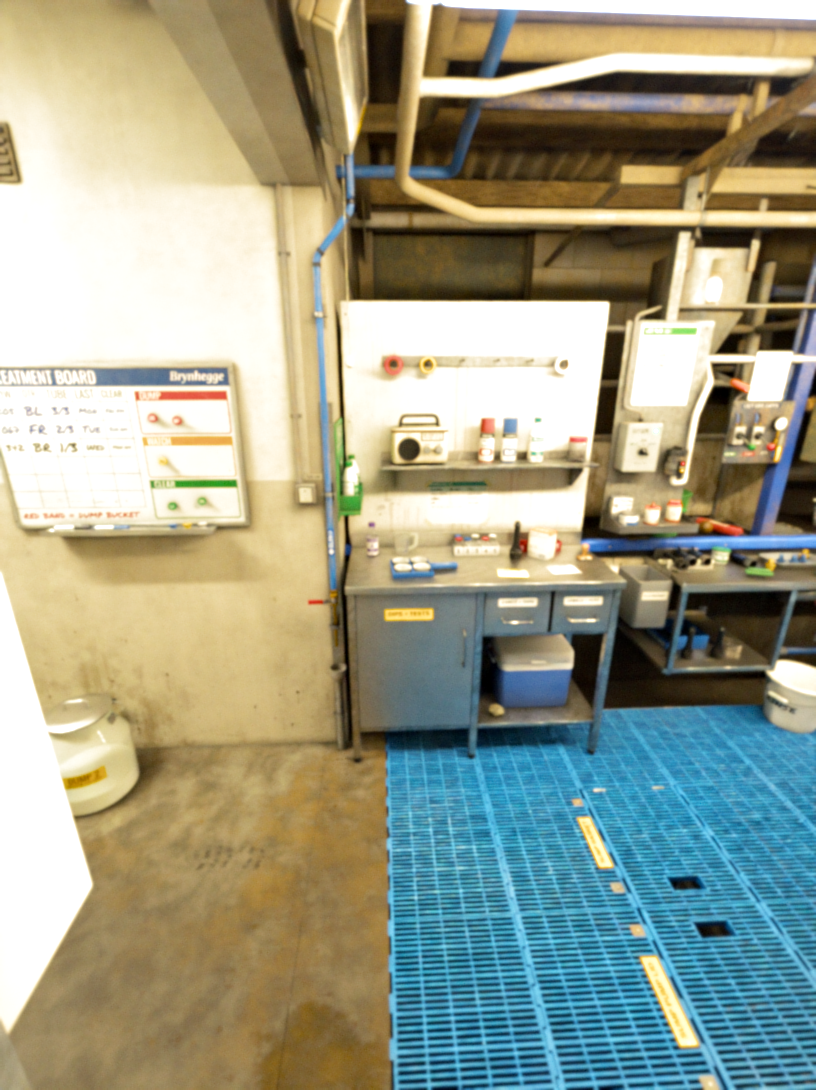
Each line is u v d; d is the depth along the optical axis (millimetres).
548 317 2119
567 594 2008
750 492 2699
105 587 2063
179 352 1779
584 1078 1234
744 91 2632
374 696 2128
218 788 2103
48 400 1800
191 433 1862
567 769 2207
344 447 2489
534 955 1493
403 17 1949
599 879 1717
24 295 1697
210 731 2325
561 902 1642
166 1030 1320
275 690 2267
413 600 1985
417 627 2026
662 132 2728
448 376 2180
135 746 2333
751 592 2893
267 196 1635
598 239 3575
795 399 2368
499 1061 1259
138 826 1924
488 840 1872
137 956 1490
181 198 1625
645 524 2329
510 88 1425
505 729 2464
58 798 299
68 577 2041
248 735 2342
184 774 2178
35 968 277
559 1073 1237
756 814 1973
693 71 1441
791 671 2569
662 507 2448
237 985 1418
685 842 1854
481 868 1759
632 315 3755
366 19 1959
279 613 2139
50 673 2184
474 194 3363
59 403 1805
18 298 1699
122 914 1607
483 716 2261
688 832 1905
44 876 286
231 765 2228
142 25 1478
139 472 1901
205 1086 1215
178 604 2103
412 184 1848
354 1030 1319
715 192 2031
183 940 1532
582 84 2547
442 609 2004
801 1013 1354
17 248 1651
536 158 3139
